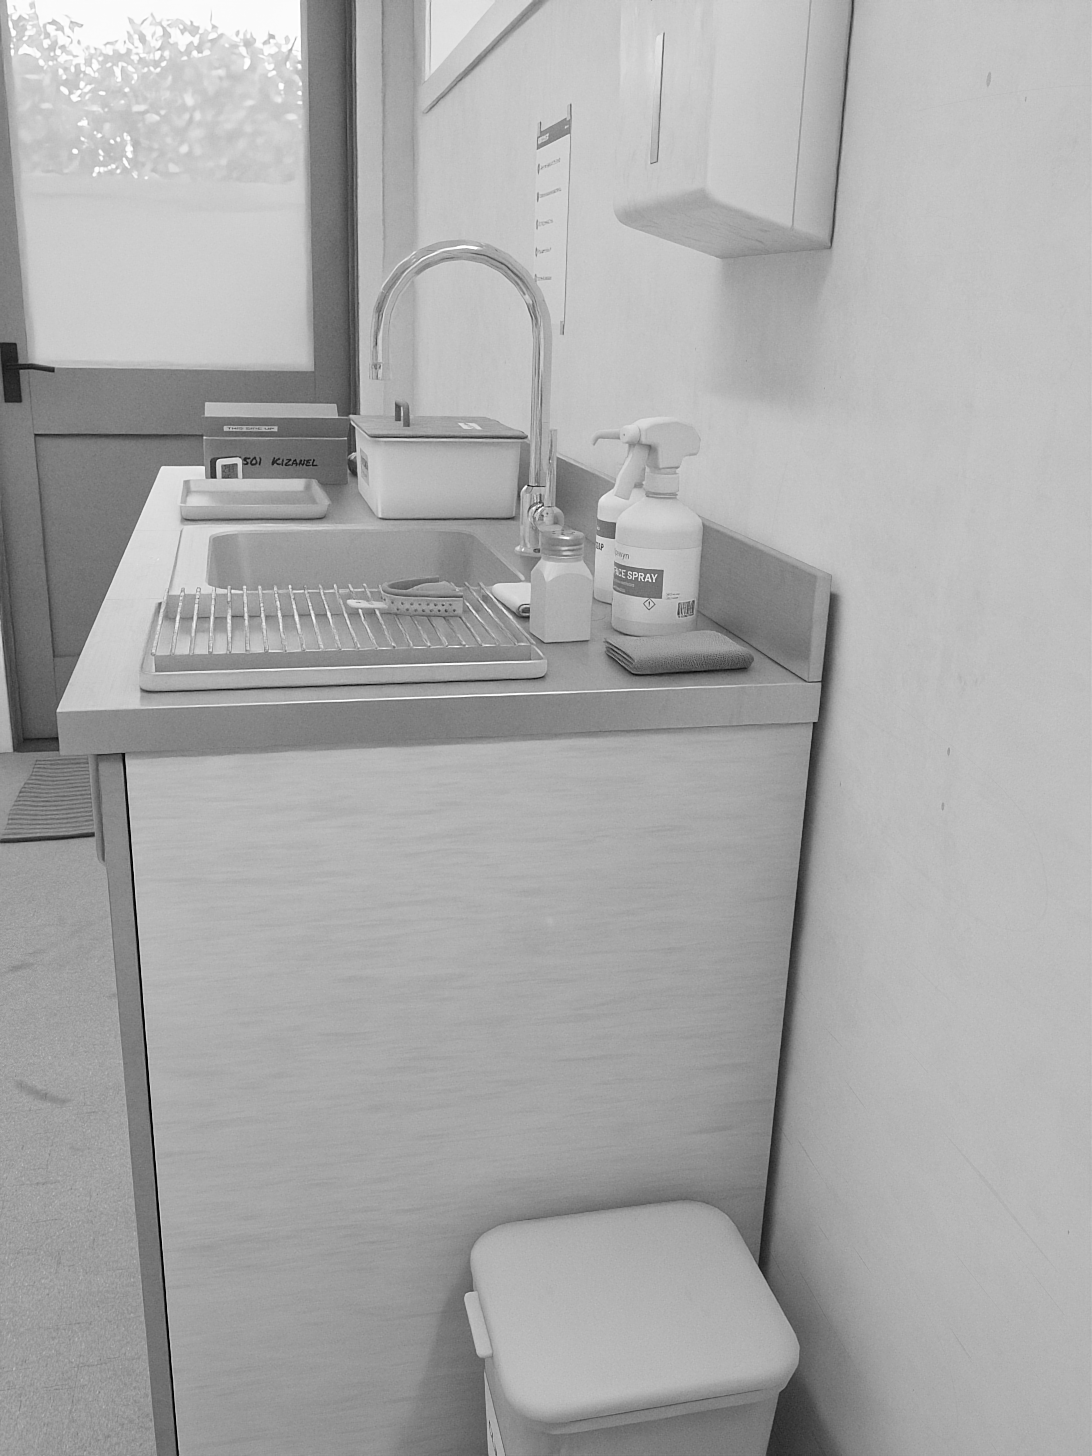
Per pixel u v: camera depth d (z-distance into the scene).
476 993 1.071
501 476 1.808
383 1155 1.099
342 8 3.196
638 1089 1.138
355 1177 1.100
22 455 3.346
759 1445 1.016
